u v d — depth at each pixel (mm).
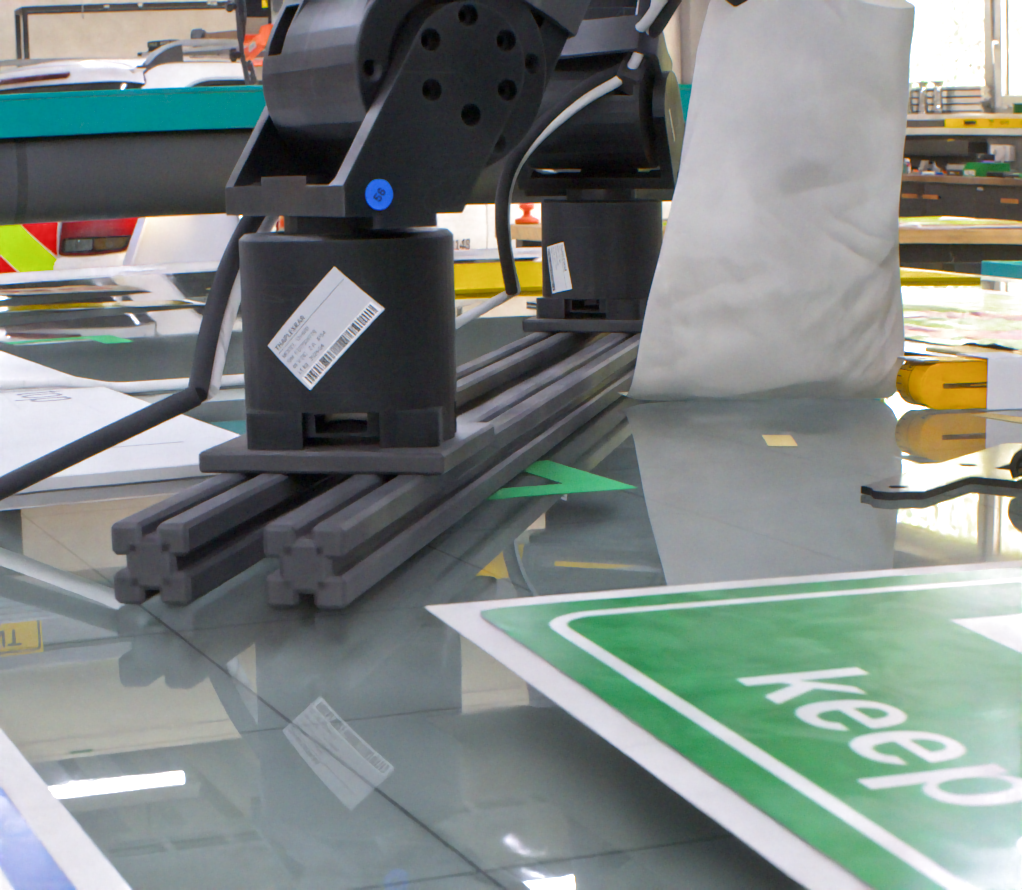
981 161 10336
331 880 346
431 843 363
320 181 607
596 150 974
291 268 562
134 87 7168
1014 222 5141
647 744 348
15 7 11508
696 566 593
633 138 961
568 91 962
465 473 616
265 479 566
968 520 660
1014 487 655
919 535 635
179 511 530
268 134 609
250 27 6200
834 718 358
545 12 558
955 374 851
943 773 329
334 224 567
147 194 2018
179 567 508
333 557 494
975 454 712
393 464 565
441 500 598
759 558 603
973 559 597
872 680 380
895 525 653
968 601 436
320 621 537
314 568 495
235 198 603
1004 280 1826
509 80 553
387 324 564
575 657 398
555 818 374
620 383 905
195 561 519
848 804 316
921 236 4797
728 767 334
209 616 548
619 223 995
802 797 319
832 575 462
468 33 542
